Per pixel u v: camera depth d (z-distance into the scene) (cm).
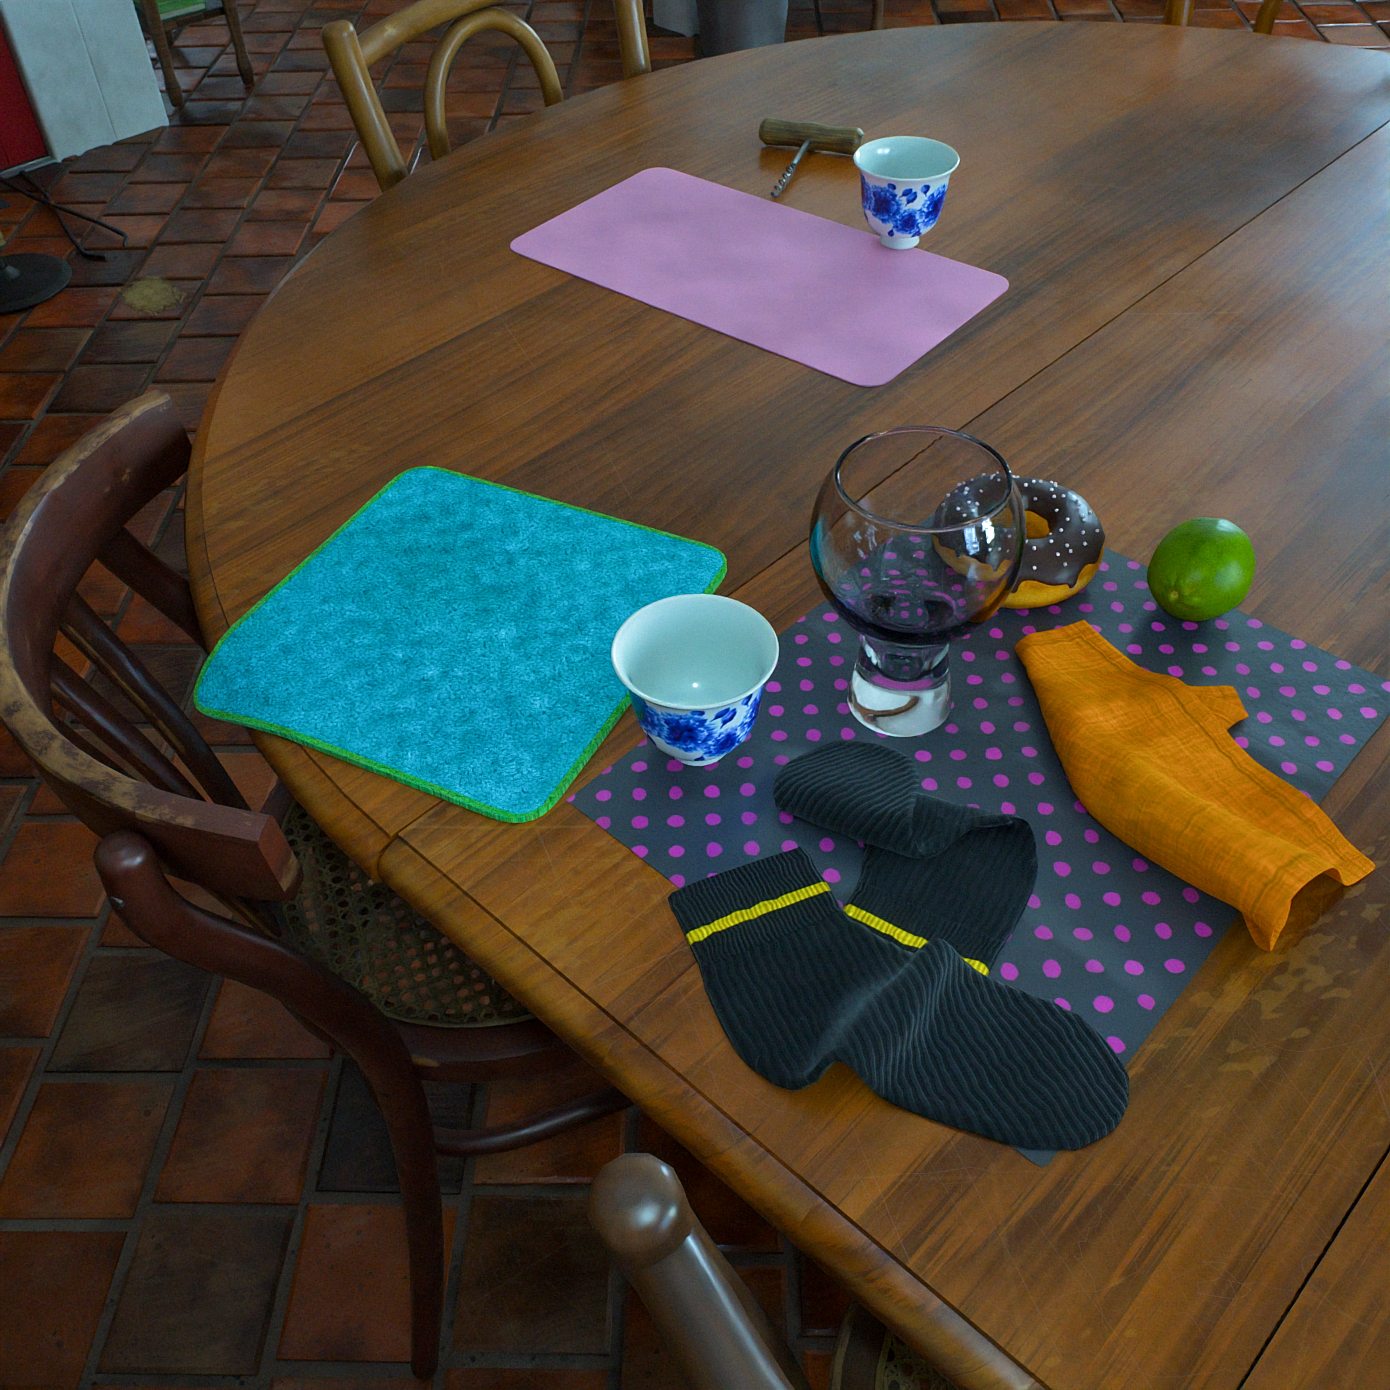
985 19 368.6
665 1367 123.6
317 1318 127.6
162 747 181.5
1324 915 65.1
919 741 73.9
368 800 72.1
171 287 273.3
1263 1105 58.2
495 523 88.4
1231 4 372.7
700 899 66.2
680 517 88.9
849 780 69.4
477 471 93.3
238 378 103.0
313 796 73.4
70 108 316.6
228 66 360.7
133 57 320.9
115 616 201.9
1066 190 121.6
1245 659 77.7
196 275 277.1
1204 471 90.9
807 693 76.8
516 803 71.1
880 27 352.5
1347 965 63.0
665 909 66.5
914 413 96.8
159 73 358.5
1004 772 72.0
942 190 110.0
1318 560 83.9
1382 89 135.6
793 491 90.6
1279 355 100.9
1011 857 67.4
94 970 156.4
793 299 108.8
